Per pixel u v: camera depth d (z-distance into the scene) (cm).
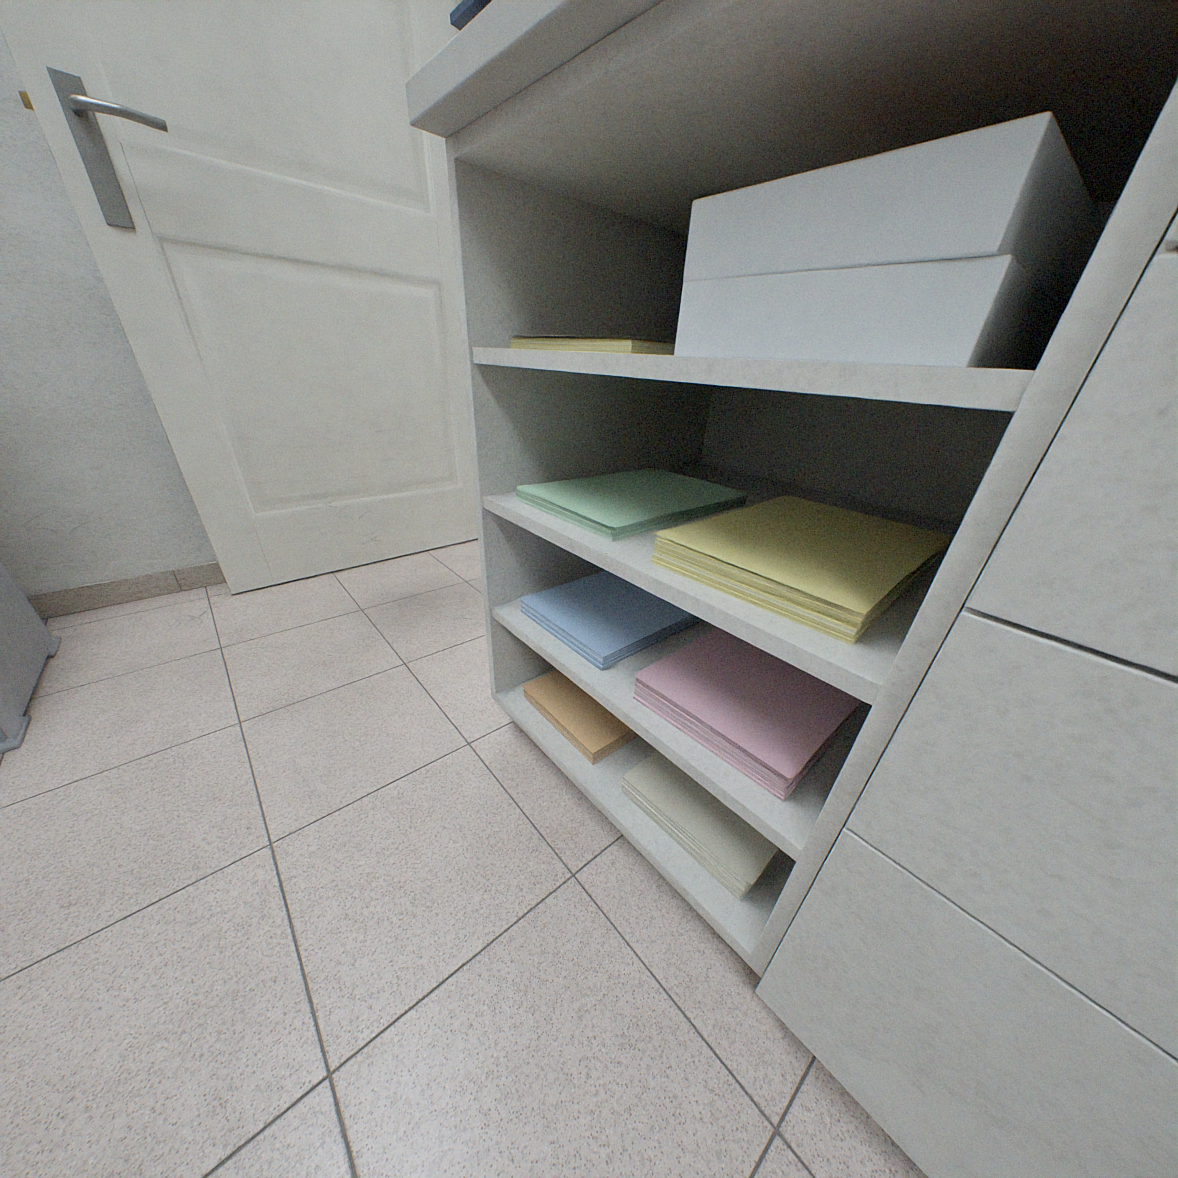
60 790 74.1
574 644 65.8
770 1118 45.7
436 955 56.6
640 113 37.1
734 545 45.4
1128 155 39.2
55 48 80.4
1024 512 21.1
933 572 49.5
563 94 35.4
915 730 27.7
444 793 77.4
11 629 92.5
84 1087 45.2
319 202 111.6
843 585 38.2
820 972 40.0
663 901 63.7
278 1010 51.1
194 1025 49.7
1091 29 25.7
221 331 109.0
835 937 37.5
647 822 63.6
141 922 58.1
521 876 65.7
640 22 29.4
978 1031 30.4
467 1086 46.6
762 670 58.5
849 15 25.7
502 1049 49.2
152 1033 48.9
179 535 128.7
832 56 29.1
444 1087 46.5
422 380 144.4
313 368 124.1
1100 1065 25.5
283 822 71.2
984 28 26.1
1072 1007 25.7
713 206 32.9
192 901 60.5
